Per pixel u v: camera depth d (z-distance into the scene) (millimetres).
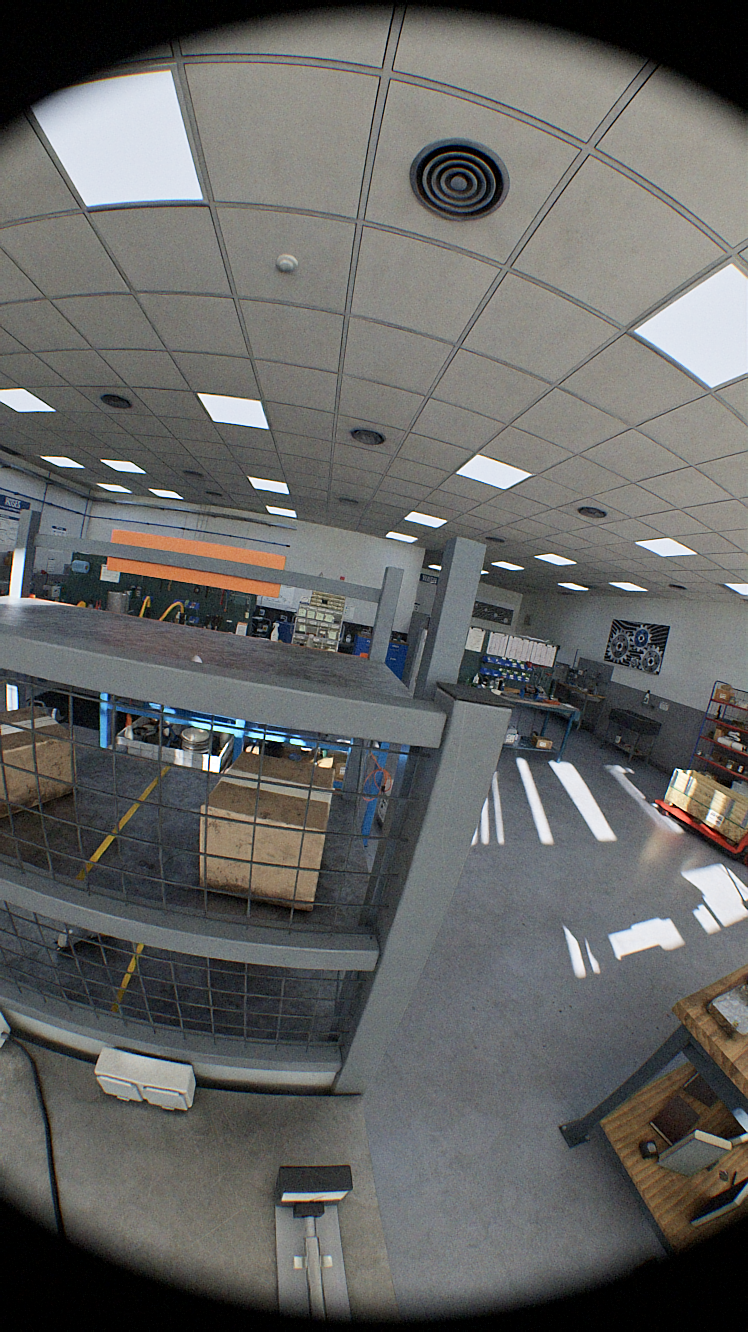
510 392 1911
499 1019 1310
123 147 440
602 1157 605
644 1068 653
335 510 6066
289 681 336
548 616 10438
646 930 1933
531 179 595
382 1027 405
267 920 393
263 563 752
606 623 8004
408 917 366
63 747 538
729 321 816
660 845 3144
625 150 392
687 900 2241
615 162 443
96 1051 372
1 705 2963
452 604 380
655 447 1943
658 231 614
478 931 1914
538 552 5876
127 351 1793
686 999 656
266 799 501
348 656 780
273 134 510
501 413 2179
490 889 2330
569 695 8886
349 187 735
